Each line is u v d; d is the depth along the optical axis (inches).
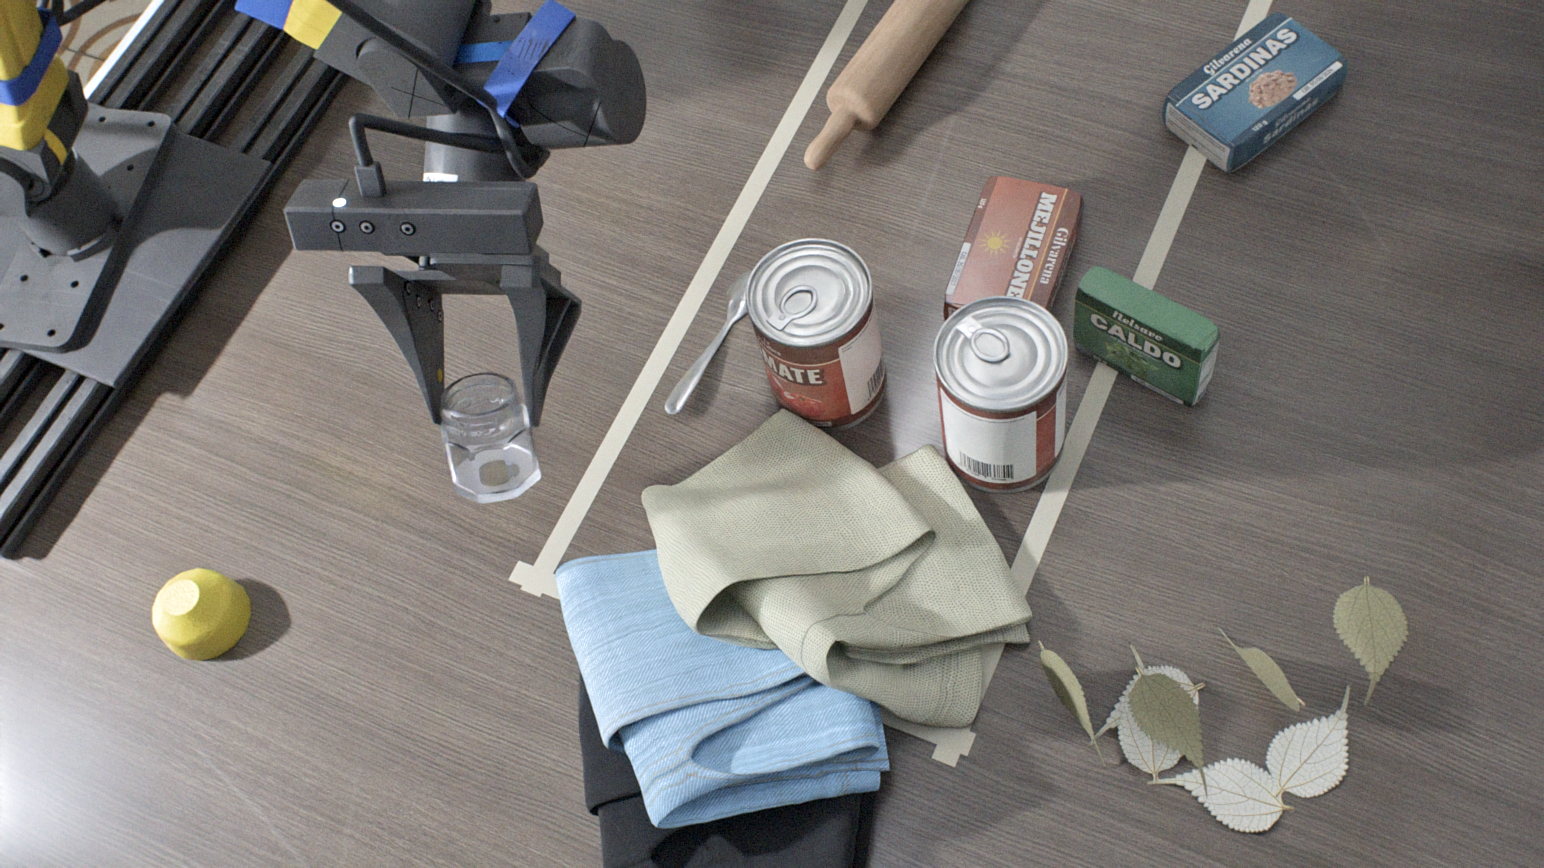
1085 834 34.55
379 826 36.93
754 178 43.95
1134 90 43.48
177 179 45.04
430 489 40.87
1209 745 35.05
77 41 96.11
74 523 41.95
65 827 38.04
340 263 44.65
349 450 41.77
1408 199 40.67
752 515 37.77
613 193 44.42
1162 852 34.15
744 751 34.58
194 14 48.57
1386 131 41.71
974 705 35.89
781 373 37.91
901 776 35.70
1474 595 35.74
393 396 42.35
